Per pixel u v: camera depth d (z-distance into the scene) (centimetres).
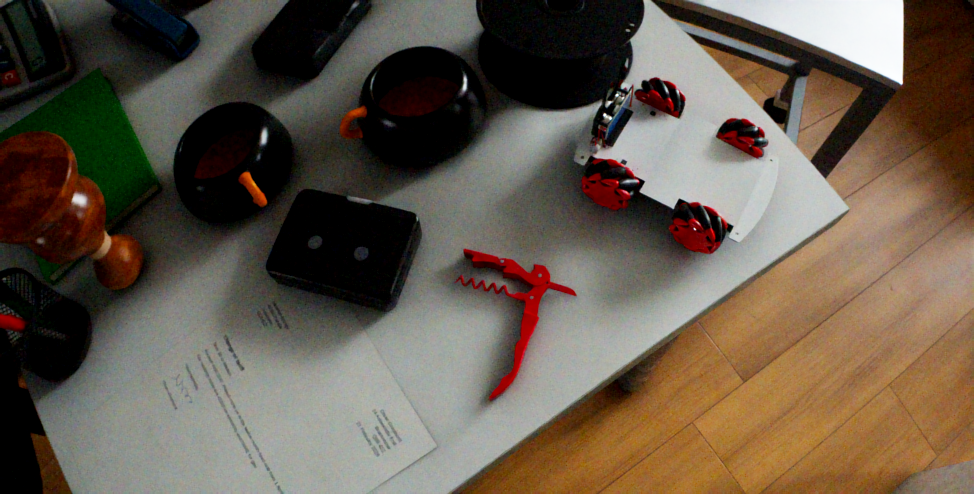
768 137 62.4
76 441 52.8
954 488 110.1
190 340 55.0
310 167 57.9
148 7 54.0
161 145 56.9
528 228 59.0
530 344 57.7
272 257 53.3
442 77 58.8
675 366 135.2
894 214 144.8
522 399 57.1
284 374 55.5
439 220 58.3
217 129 55.1
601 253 59.3
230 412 54.7
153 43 57.0
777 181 61.9
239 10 59.6
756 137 57.5
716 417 134.7
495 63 60.6
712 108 62.3
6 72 54.6
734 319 137.5
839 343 139.2
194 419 54.3
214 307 55.6
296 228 53.8
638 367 115.4
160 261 55.6
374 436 55.6
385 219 54.7
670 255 59.8
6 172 36.9
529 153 59.9
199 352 55.0
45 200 36.9
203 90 58.0
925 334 141.6
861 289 141.3
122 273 51.8
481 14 53.2
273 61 56.7
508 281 58.2
